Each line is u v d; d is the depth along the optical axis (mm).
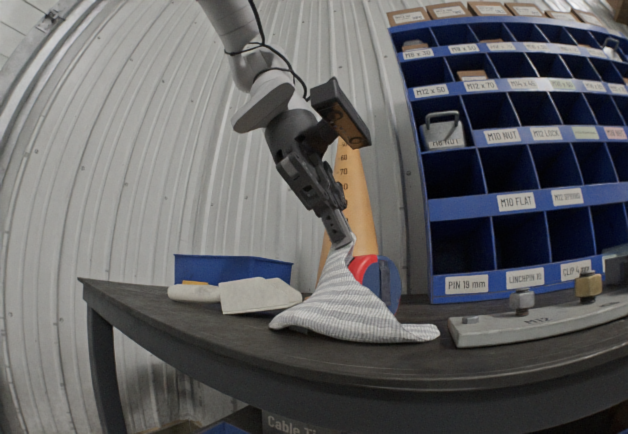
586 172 318
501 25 386
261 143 1103
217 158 1231
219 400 882
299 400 115
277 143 279
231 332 169
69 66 530
